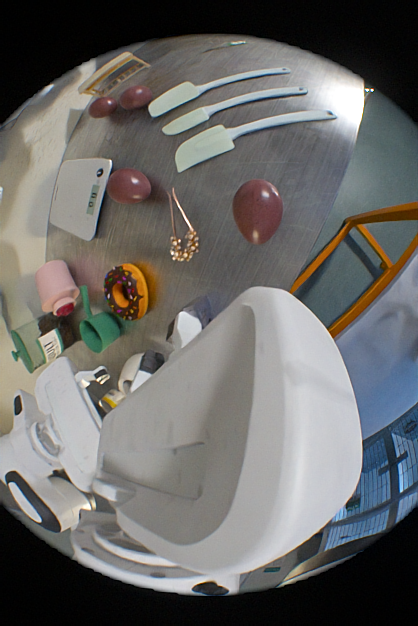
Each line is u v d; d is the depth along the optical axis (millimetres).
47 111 112
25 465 105
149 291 330
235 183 219
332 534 503
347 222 754
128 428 83
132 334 386
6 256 287
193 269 287
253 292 51
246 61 95
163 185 250
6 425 366
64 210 313
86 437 168
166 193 253
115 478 69
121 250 319
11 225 261
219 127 181
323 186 182
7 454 97
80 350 507
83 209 294
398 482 425
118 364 449
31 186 255
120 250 319
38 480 112
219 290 285
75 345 510
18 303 386
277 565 467
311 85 97
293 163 182
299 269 235
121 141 233
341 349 317
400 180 543
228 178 219
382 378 299
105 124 221
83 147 256
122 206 285
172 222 266
